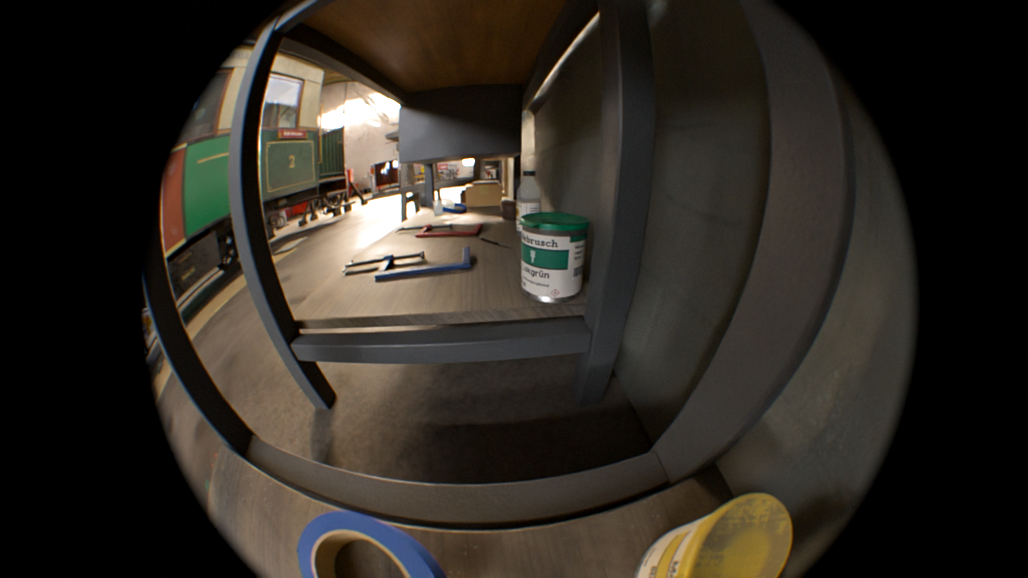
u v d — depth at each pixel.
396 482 0.148
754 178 0.144
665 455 0.165
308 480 0.114
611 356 0.371
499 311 0.359
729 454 0.176
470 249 0.599
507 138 0.921
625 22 0.126
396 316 0.337
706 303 0.245
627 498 0.145
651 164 0.229
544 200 1.097
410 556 0.070
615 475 0.165
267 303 0.228
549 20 0.295
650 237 0.353
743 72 0.089
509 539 0.105
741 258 0.185
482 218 0.957
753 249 0.167
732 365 0.109
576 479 0.165
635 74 0.169
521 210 0.654
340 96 6.875
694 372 0.264
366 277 0.458
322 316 0.321
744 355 0.101
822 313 0.057
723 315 0.217
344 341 0.304
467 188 1.200
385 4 0.121
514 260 0.531
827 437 0.056
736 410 0.101
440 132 0.855
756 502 0.054
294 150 1.564
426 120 0.811
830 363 0.076
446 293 0.397
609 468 0.172
